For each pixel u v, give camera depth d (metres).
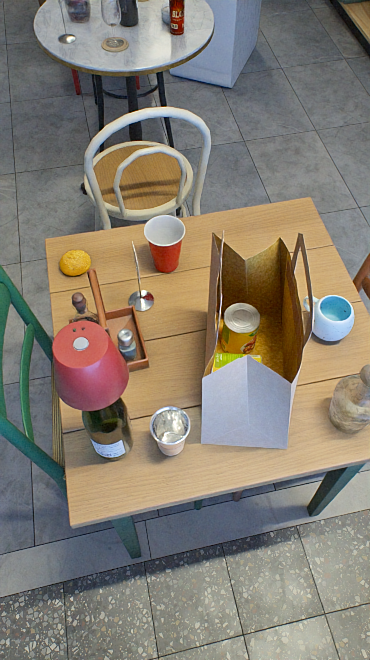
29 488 1.712
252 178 2.545
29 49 3.170
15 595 1.541
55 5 1.937
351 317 1.073
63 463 1.286
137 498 0.946
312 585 1.554
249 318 1.044
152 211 1.770
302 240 0.817
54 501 1.688
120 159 1.920
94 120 2.797
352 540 1.623
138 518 1.658
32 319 1.278
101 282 1.223
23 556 1.598
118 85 2.972
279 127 2.762
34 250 2.286
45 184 2.521
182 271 1.245
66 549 1.608
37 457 1.127
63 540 1.623
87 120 2.797
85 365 0.672
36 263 2.245
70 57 1.743
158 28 1.852
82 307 1.015
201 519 1.656
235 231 1.314
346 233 2.340
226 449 0.997
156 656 1.458
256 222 1.331
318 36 3.248
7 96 2.909
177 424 0.979
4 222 2.379
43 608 1.523
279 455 0.990
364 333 1.143
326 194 2.480
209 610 1.518
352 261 2.249
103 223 1.760
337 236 2.330
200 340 1.133
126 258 1.264
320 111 2.836
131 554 1.527
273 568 1.578
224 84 2.903
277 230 1.315
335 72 3.037
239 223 1.329
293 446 1.000
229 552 1.602
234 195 2.479
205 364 1.083
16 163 2.603
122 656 1.458
